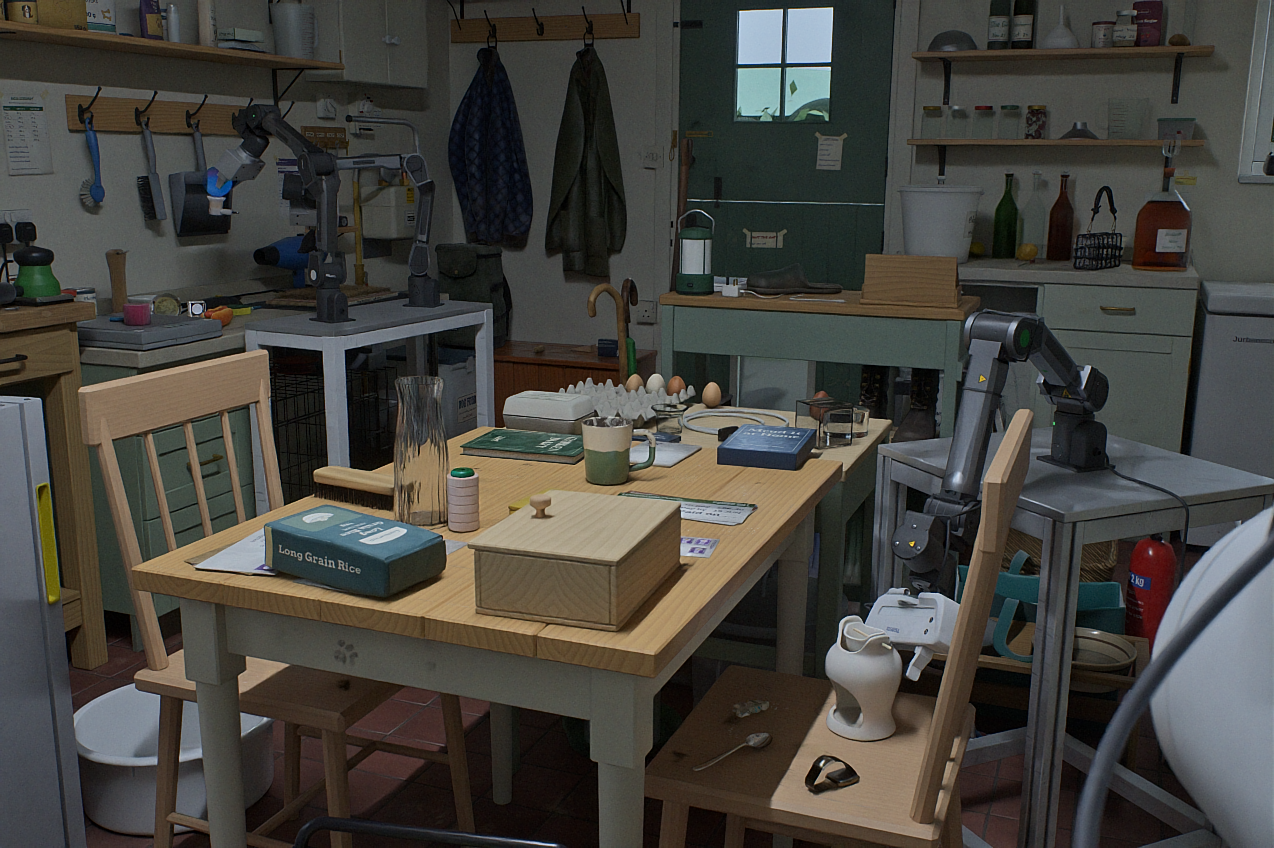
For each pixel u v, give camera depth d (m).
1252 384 3.778
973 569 1.389
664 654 1.293
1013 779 2.516
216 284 3.981
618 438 1.892
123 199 3.600
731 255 4.936
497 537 1.373
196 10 3.810
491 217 5.125
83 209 3.465
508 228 5.182
